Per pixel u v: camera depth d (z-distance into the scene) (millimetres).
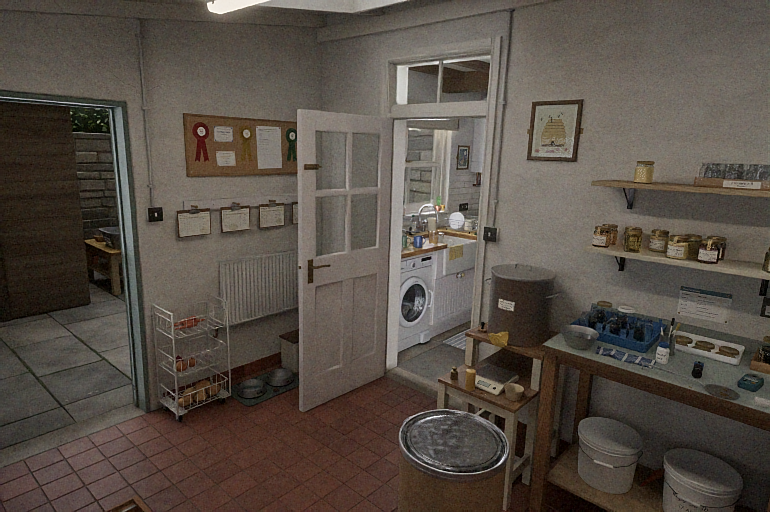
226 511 2381
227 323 3203
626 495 2289
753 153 2112
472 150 5565
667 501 2164
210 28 3107
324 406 3343
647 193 2399
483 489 1730
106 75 2725
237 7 2095
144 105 2873
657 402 2503
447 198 5377
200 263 3315
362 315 3521
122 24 2741
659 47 2286
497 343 2559
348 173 3177
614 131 2459
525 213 2835
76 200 4991
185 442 2909
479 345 3176
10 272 4690
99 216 6848
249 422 3130
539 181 2752
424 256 4268
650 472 2460
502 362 2827
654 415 2522
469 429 1960
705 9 2157
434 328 4619
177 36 2967
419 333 4413
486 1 2770
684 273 2342
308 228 3014
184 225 3138
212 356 3304
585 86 2523
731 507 2036
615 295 2565
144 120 2905
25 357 3975
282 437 2980
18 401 3324
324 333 3282
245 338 3687
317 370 3293
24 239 4727
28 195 4694
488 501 1755
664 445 2512
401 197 3675
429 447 1834
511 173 2859
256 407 3307
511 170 2856
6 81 2417
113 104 2768
